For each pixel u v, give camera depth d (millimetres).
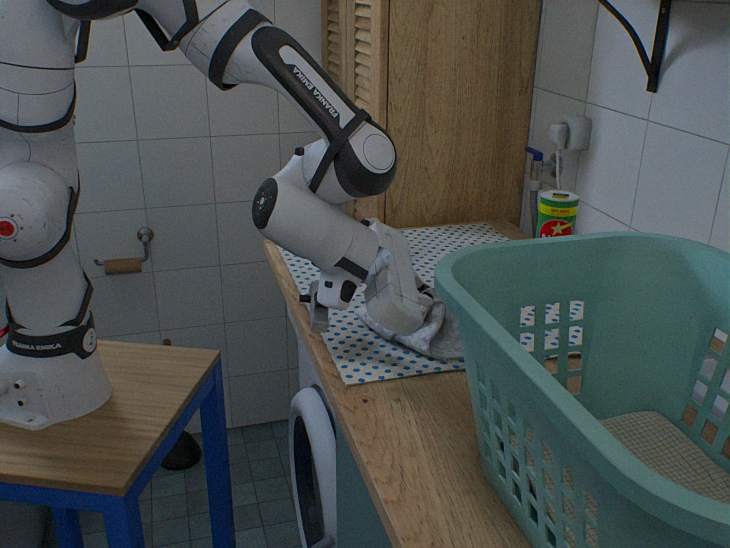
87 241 2063
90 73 1896
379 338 1128
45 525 1986
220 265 2204
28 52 902
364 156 922
